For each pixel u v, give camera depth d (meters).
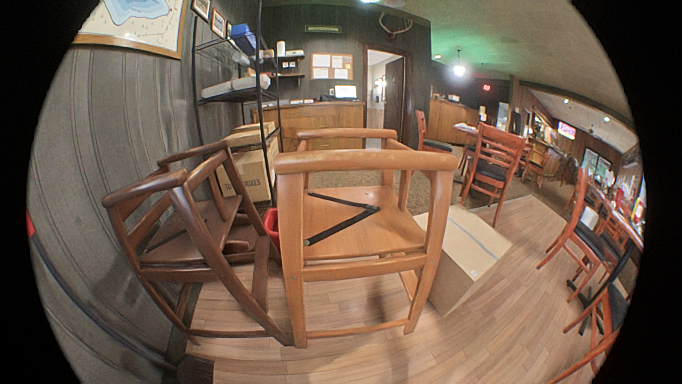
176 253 0.341
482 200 1.625
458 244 0.663
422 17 1.902
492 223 1.247
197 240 0.302
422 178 2.118
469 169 1.409
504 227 1.179
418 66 2.534
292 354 0.544
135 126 0.340
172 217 0.484
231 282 0.368
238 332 0.481
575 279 0.392
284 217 0.302
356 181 1.999
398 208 0.534
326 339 0.612
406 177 0.464
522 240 0.992
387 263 0.376
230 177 0.579
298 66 2.245
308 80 2.442
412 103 2.939
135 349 0.146
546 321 0.357
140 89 0.306
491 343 0.444
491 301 0.640
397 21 1.982
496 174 1.064
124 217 0.247
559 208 1.403
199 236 0.300
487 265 0.536
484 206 1.505
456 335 0.546
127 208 0.262
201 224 0.297
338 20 1.910
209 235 0.318
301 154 0.259
